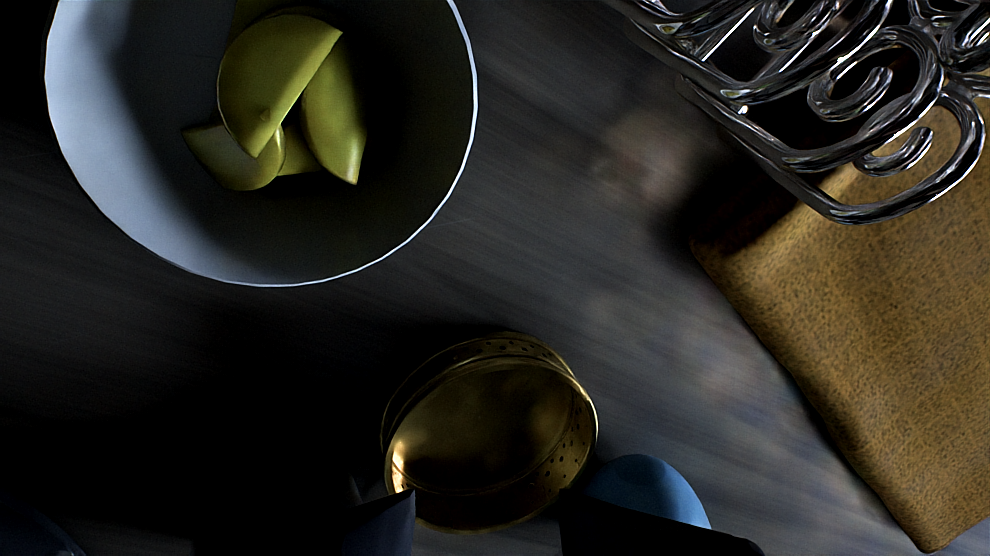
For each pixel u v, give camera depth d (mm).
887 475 375
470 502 326
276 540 177
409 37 222
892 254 310
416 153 236
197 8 211
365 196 241
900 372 349
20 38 209
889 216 198
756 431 365
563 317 302
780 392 356
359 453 308
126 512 292
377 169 241
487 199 268
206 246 227
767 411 360
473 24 238
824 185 280
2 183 225
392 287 275
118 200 212
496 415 315
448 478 325
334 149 218
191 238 225
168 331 261
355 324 278
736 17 160
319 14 211
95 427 271
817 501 403
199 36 214
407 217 236
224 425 285
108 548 298
